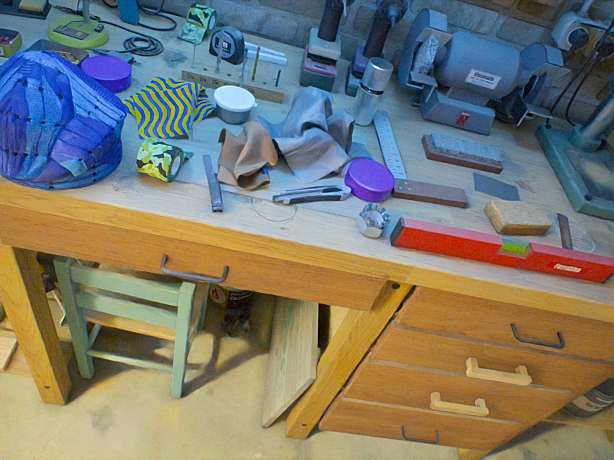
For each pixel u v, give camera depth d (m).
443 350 0.934
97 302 1.068
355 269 0.742
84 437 1.250
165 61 0.947
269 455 1.342
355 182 0.786
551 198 0.967
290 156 0.784
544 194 0.970
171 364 1.452
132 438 1.280
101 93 0.635
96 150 0.626
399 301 0.860
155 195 0.691
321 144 0.786
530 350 0.930
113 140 0.647
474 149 0.961
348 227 0.750
